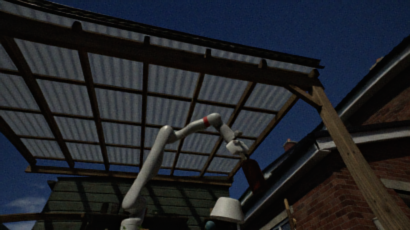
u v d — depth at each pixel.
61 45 1.506
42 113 2.288
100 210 2.836
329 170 3.417
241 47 1.827
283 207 4.425
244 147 1.343
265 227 4.968
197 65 1.660
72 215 2.685
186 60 1.671
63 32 1.552
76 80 2.061
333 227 3.222
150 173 1.222
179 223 3.061
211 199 3.424
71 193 3.054
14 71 1.973
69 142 2.861
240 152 1.263
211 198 3.435
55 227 2.774
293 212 4.106
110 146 2.949
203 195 3.437
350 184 3.274
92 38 1.583
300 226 3.879
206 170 3.595
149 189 3.315
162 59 1.609
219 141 2.754
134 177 3.339
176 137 1.409
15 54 1.757
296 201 4.066
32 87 2.008
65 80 2.044
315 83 1.864
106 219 2.863
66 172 3.178
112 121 2.525
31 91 2.046
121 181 3.305
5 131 2.531
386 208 1.157
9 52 1.733
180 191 3.398
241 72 1.732
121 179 3.325
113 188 3.214
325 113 1.626
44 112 2.276
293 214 4.101
